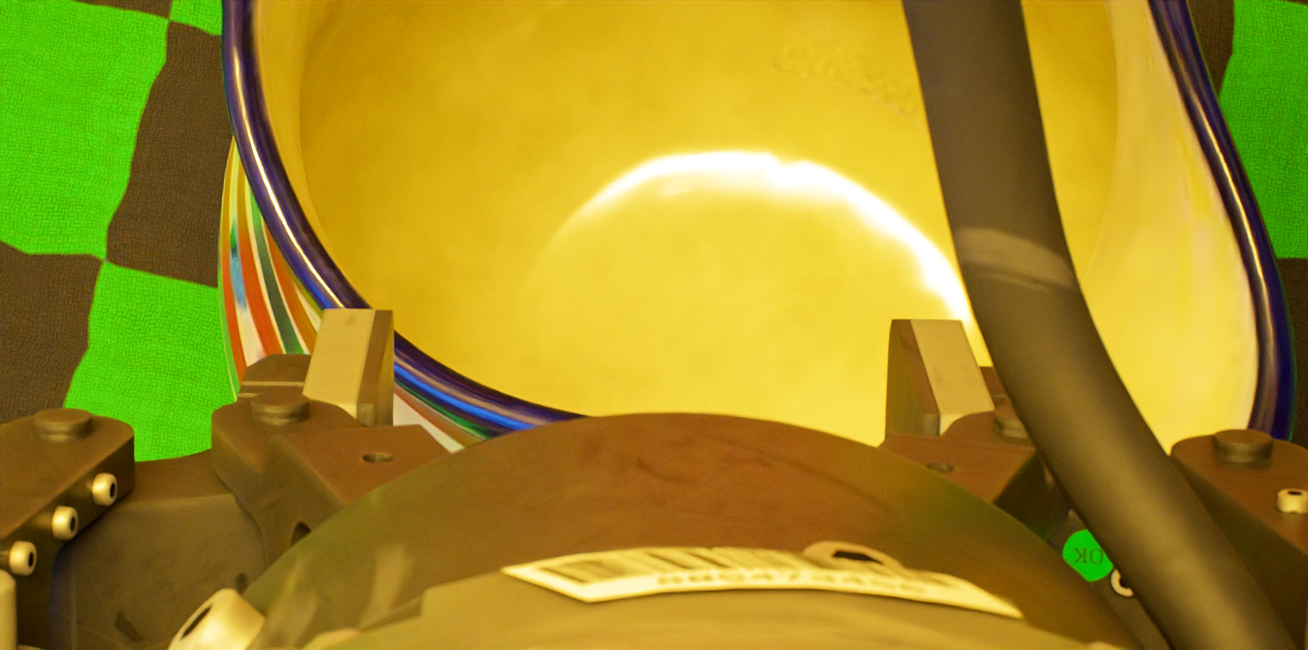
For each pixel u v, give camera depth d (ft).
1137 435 0.818
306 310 1.509
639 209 1.981
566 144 1.976
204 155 2.034
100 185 2.035
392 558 0.746
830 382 1.958
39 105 2.044
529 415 1.375
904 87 1.952
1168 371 1.376
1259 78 2.013
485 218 1.969
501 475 0.770
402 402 1.459
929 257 1.965
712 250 1.976
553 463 0.769
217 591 1.073
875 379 1.957
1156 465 0.818
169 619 1.071
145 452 2.004
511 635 0.541
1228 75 2.014
